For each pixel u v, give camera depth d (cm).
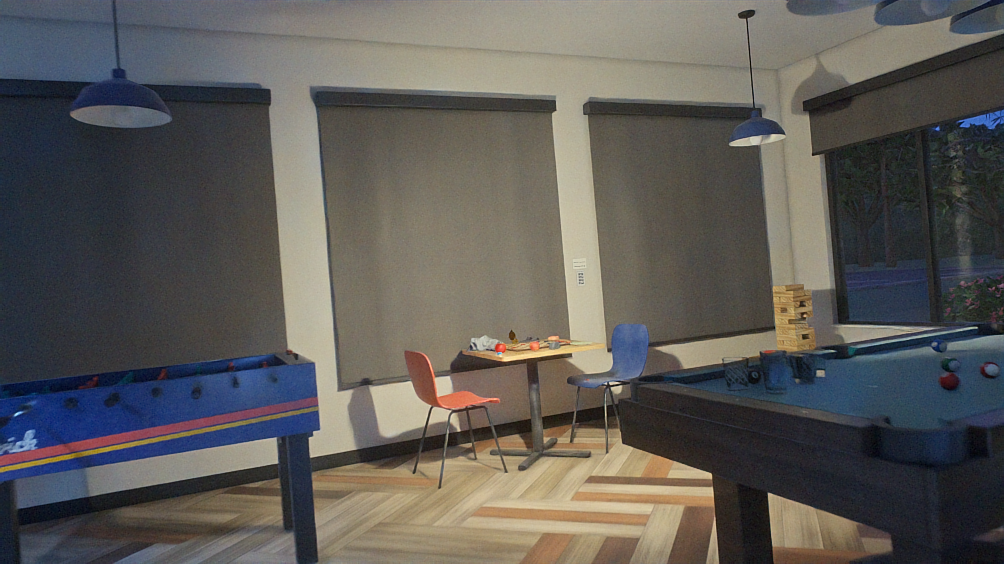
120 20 428.4
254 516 384.3
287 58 475.1
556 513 349.6
